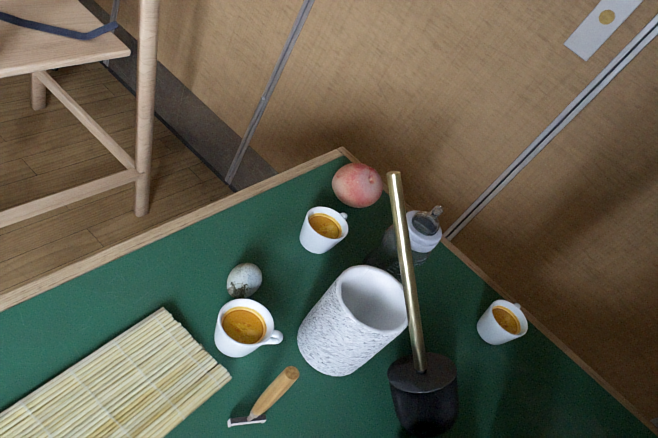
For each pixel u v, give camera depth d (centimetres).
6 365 53.9
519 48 107.3
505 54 109.4
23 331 56.7
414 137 129.6
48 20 111.0
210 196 174.6
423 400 62.3
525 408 78.2
